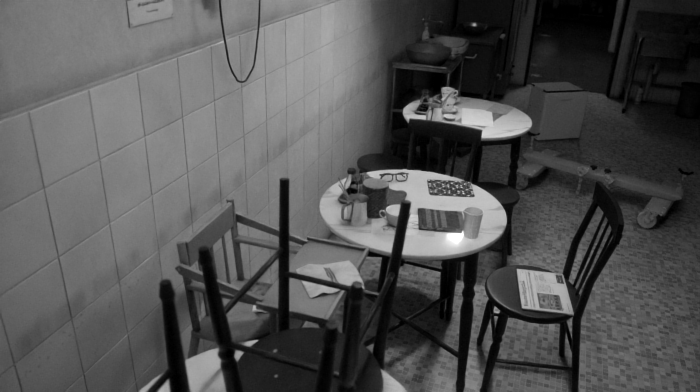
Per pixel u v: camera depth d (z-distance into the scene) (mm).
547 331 2926
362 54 3659
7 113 1332
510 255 3563
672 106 6511
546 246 3673
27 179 1412
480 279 3322
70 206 1562
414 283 3266
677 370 2695
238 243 2182
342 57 3332
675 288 3298
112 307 1802
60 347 1617
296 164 2977
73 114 1515
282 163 2814
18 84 1346
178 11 1861
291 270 1958
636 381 2625
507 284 2494
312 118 3070
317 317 1723
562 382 2608
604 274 3406
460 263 3246
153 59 1788
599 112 6205
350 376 1257
